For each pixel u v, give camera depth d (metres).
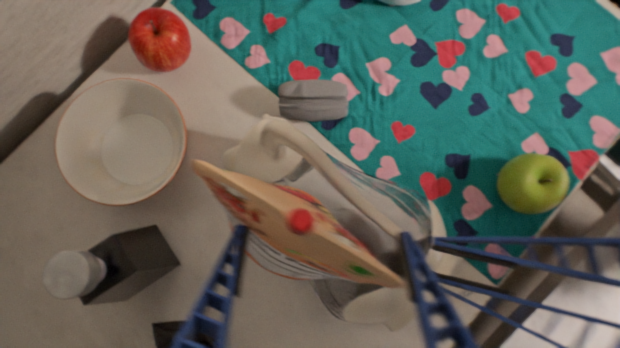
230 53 0.580
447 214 0.553
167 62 0.531
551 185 0.497
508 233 0.551
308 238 0.154
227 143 0.562
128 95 0.525
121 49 0.578
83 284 0.360
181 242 0.543
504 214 0.555
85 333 0.525
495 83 0.580
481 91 0.578
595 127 0.574
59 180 0.551
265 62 0.577
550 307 0.151
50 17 0.482
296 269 0.215
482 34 0.590
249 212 0.161
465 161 0.563
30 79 0.523
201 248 0.542
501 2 0.598
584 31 0.594
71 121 0.504
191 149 0.560
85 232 0.542
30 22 0.465
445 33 0.589
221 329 0.136
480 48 0.587
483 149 0.567
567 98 0.579
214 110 0.569
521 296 1.275
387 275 0.148
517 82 0.581
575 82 0.583
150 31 0.523
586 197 1.321
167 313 0.530
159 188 0.484
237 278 0.155
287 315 0.532
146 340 0.525
